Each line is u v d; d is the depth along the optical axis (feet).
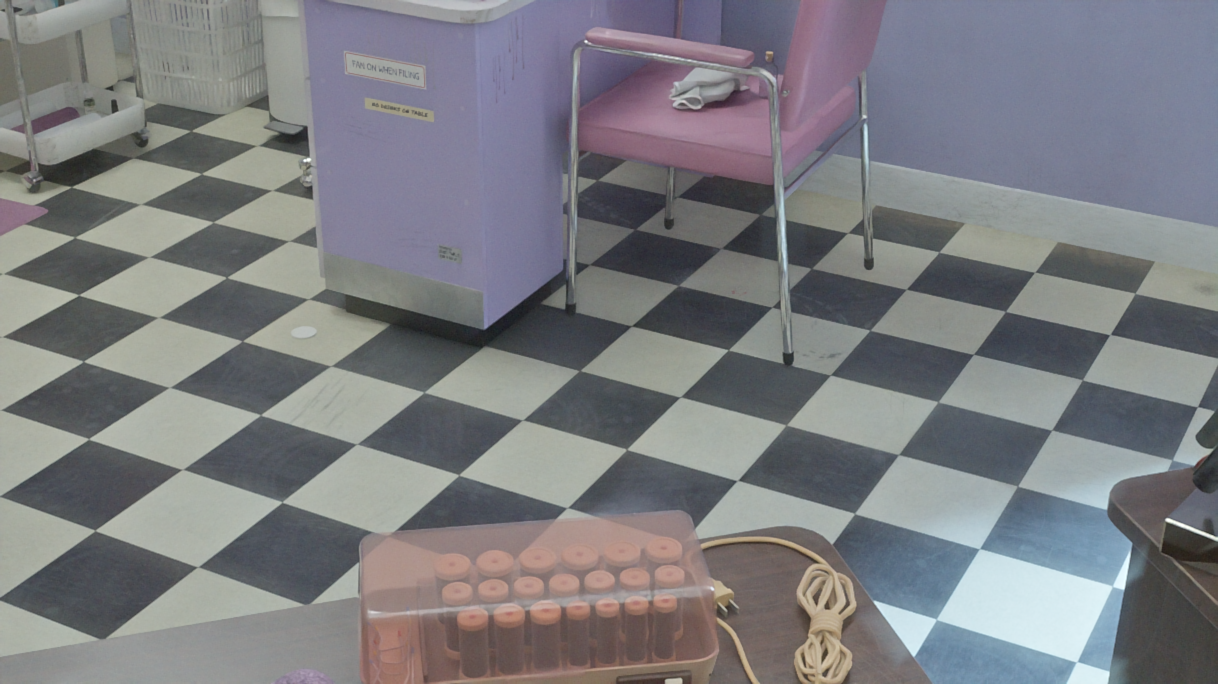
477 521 10.279
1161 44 12.923
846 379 11.857
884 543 10.101
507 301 12.258
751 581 5.559
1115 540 10.143
